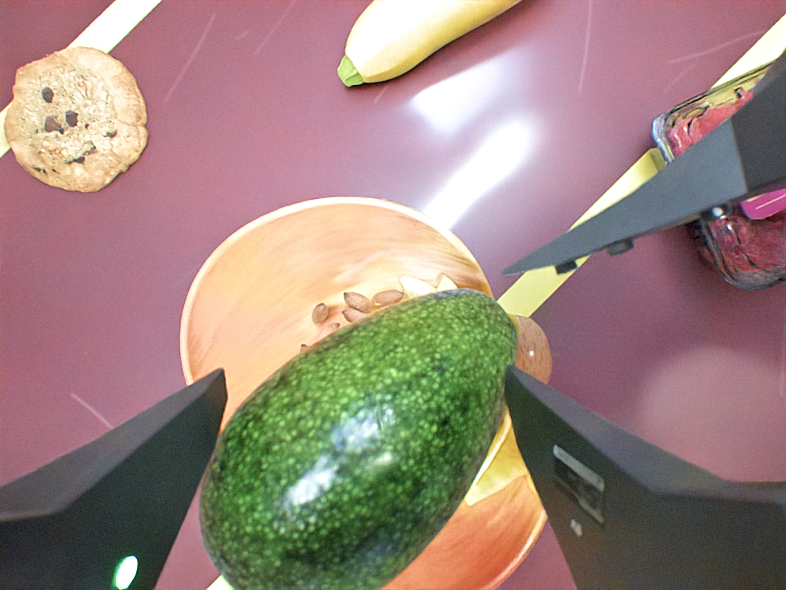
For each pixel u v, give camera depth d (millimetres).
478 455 121
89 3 310
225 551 102
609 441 86
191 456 101
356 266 279
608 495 81
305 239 260
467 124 303
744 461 296
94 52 297
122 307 308
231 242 239
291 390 112
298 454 102
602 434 89
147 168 308
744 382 296
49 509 65
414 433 107
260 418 110
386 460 103
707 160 93
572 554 94
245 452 106
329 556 98
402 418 107
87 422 308
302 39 306
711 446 297
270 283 272
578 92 301
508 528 248
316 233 258
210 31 308
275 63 307
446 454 110
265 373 279
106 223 309
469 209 302
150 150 308
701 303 298
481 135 302
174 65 308
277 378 120
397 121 304
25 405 309
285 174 306
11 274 310
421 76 304
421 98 304
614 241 105
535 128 301
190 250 307
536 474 108
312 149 305
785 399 296
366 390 109
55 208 310
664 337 298
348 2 306
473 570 246
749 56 298
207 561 305
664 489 72
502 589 300
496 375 129
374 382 111
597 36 301
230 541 101
